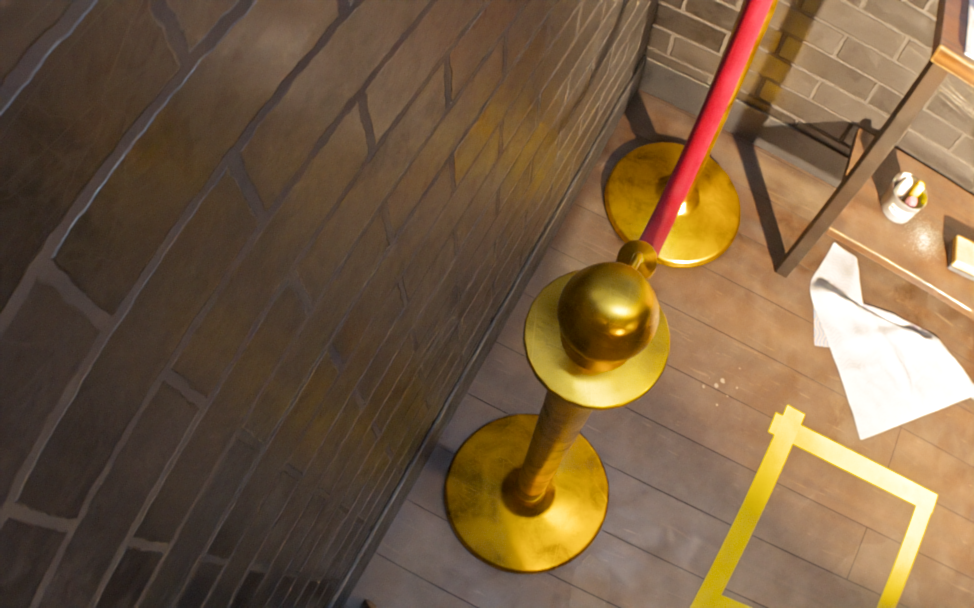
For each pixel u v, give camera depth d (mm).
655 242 966
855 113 1451
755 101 1596
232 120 364
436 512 1410
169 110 312
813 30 1329
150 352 390
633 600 1350
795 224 1640
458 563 1375
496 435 1438
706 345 1534
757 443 1460
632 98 1754
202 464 518
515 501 1363
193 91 322
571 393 581
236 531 645
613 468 1443
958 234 1366
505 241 1182
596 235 1620
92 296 320
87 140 270
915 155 1443
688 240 1586
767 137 1665
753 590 1352
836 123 1509
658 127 1725
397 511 1394
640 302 516
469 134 749
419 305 885
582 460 1421
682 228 1590
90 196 288
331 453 825
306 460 751
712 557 1378
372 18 446
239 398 531
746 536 1391
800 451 1453
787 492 1423
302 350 607
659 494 1424
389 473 1190
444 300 989
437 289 928
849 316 1545
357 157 531
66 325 309
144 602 512
